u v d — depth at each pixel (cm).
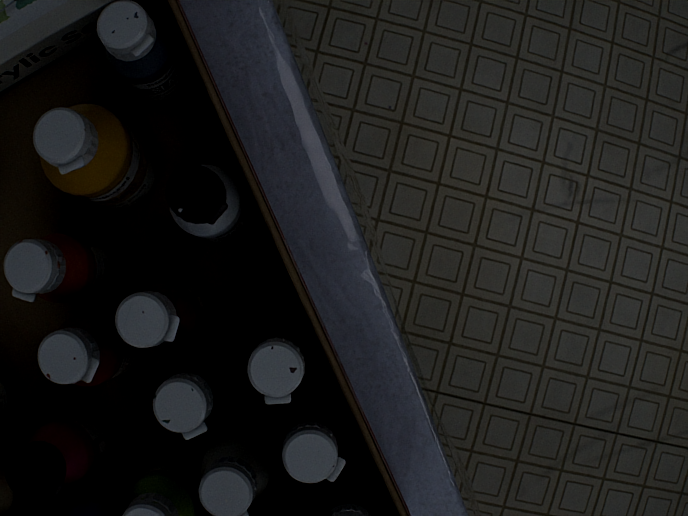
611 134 119.5
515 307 118.6
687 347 118.8
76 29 41.2
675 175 119.5
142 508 33.7
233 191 37.3
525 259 118.8
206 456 37.6
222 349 43.8
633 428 118.3
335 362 36.0
